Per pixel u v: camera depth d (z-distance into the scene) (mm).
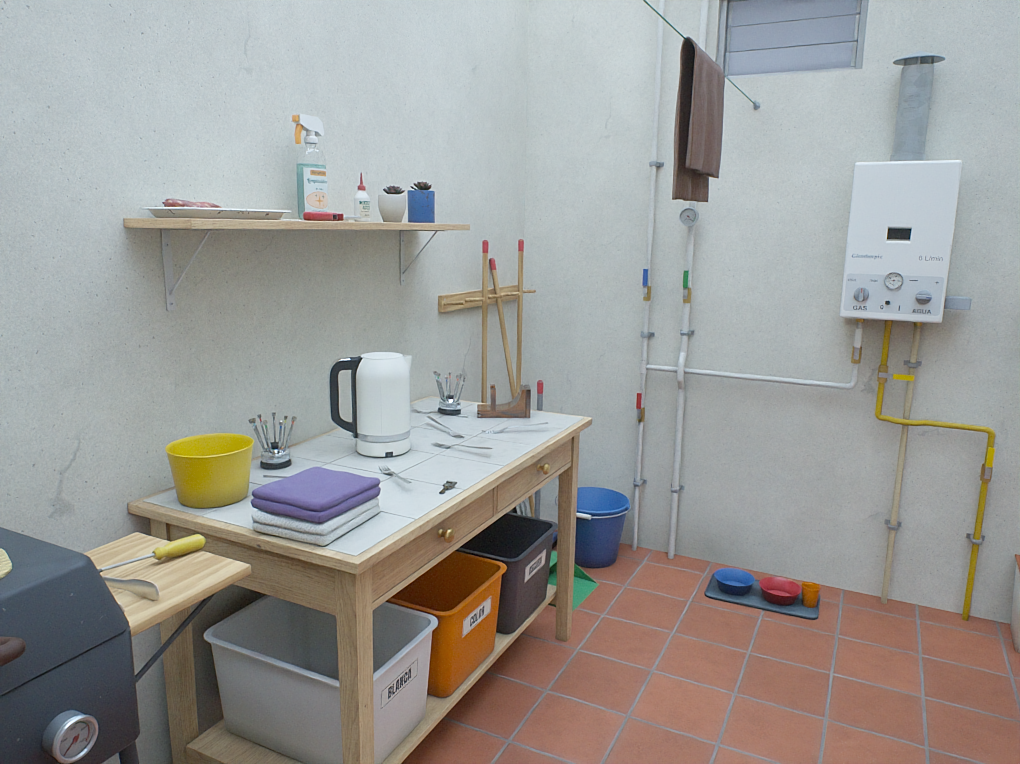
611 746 1986
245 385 1886
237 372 1858
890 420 2642
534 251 3228
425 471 1835
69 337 1464
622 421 3175
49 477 1456
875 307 2530
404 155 2393
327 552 1379
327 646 1965
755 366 2888
